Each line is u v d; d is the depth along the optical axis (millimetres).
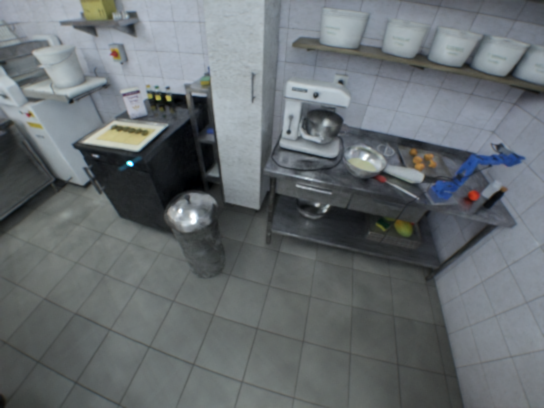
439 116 1363
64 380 1059
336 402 1081
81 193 2095
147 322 1322
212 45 1109
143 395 1054
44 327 1233
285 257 1729
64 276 1482
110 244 1707
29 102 1543
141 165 1242
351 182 1190
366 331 1351
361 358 1238
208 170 1980
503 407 863
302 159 1318
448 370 1185
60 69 1406
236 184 1791
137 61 1635
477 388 1016
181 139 1505
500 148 1019
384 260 1737
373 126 1538
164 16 1366
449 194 1110
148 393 1063
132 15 1398
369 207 1239
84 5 1276
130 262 1610
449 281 1455
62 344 1180
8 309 1280
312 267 1676
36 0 1459
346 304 1477
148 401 1038
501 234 1125
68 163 1896
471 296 1230
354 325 1377
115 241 1731
